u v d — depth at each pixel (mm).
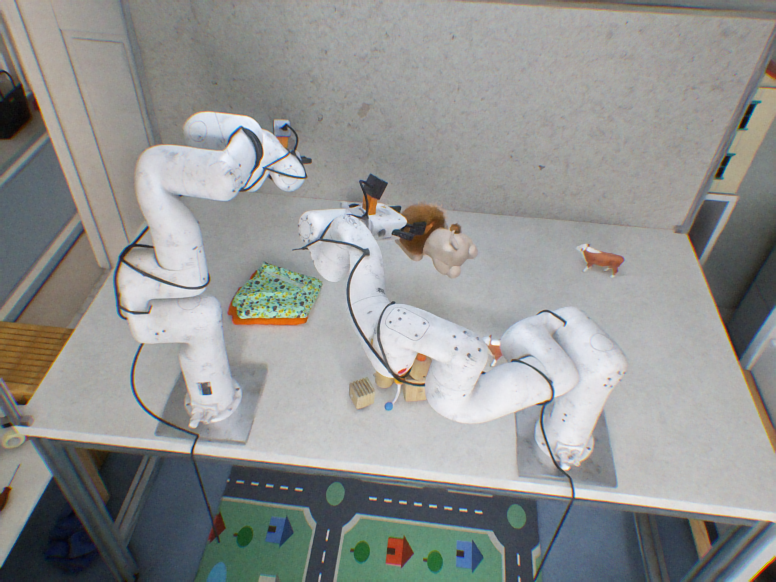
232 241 1866
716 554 1512
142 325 1193
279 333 1605
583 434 1299
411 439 1389
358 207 1375
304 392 1473
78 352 1541
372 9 1614
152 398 1448
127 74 2310
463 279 1775
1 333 2088
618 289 1764
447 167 1905
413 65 1702
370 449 1367
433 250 1468
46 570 2025
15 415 1360
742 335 2759
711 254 2666
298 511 2183
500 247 1884
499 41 1634
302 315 1600
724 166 2019
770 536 1588
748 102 1655
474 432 1407
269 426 1402
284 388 1480
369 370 1526
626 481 1331
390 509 2197
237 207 1989
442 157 1884
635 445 1396
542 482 1323
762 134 1931
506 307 1699
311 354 1558
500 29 1613
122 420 1403
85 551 2025
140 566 2040
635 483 1329
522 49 1641
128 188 2669
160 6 1669
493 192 1948
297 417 1422
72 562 2013
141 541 2099
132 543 2093
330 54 1706
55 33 2232
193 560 2058
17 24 2256
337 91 1777
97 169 2615
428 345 1032
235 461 1410
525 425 1407
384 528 2148
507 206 1978
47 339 2074
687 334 1647
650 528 1958
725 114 1703
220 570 2027
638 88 1679
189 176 1072
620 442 1401
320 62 1724
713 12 662
